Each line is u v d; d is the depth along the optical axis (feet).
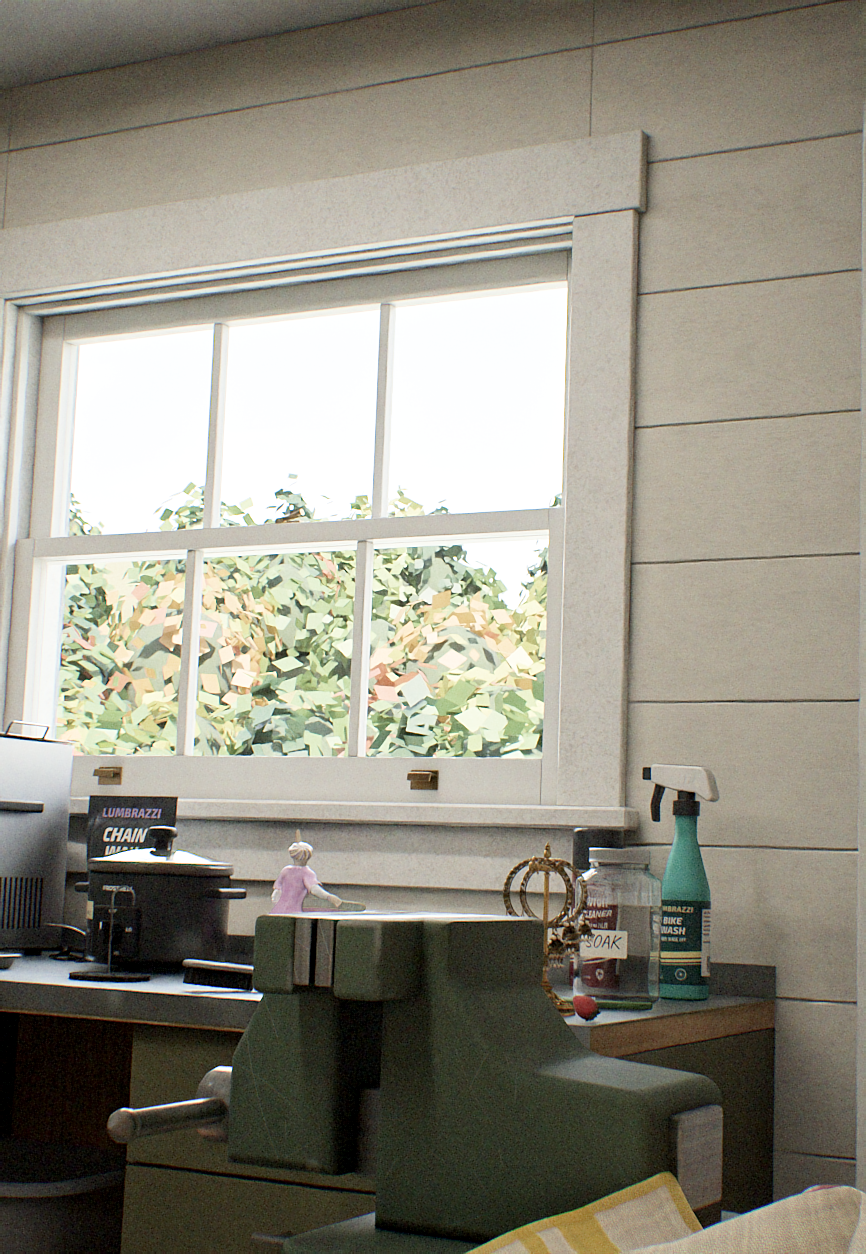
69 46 9.704
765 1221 1.753
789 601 7.832
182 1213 6.639
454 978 2.244
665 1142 2.125
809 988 7.577
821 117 8.056
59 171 10.003
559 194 8.503
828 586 7.764
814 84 8.091
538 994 2.407
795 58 8.148
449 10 9.003
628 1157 2.093
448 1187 2.188
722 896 7.794
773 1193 7.532
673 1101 2.165
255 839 8.816
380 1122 2.244
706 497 8.064
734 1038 7.162
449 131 8.911
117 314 10.058
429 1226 2.195
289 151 9.326
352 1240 2.159
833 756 7.659
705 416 8.117
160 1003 6.675
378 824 8.528
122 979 7.140
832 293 7.927
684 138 8.341
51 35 9.581
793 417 7.936
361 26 9.227
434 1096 2.212
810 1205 1.725
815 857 7.637
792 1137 7.527
